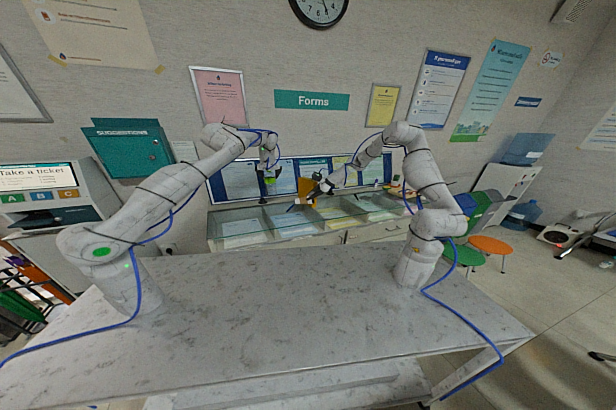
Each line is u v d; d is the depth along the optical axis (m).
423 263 0.550
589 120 1.946
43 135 0.916
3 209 0.812
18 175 0.814
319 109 1.287
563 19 1.462
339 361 0.426
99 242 0.381
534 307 1.425
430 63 1.375
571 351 1.151
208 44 0.941
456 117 1.741
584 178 2.050
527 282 1.650
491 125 1.960
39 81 0.825
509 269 1.795
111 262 0.450
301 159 1.424
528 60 1.670
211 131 0.508
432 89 1.495
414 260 0.558
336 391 0.823
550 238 2.161
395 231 1.435
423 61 1.342
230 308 0.543
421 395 0.816
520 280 1.670
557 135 2.149
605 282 1.661
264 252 0.776
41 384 0.383
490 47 1.475
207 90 1.030
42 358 0.424
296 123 1.288
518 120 2.064
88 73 0.860
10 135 0.881
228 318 0.515
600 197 1.987
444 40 1.326
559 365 1.083
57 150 0.961
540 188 2.354
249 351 0.442
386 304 0.561
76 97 0.887
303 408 0.773
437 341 0.467
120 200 1.177
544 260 1.921
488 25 1.376
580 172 2.065
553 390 0.981
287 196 1.445
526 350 1.153
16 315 1.206
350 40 1.136
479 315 0.532
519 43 1.546
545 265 1.852
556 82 1.944
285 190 1.429
